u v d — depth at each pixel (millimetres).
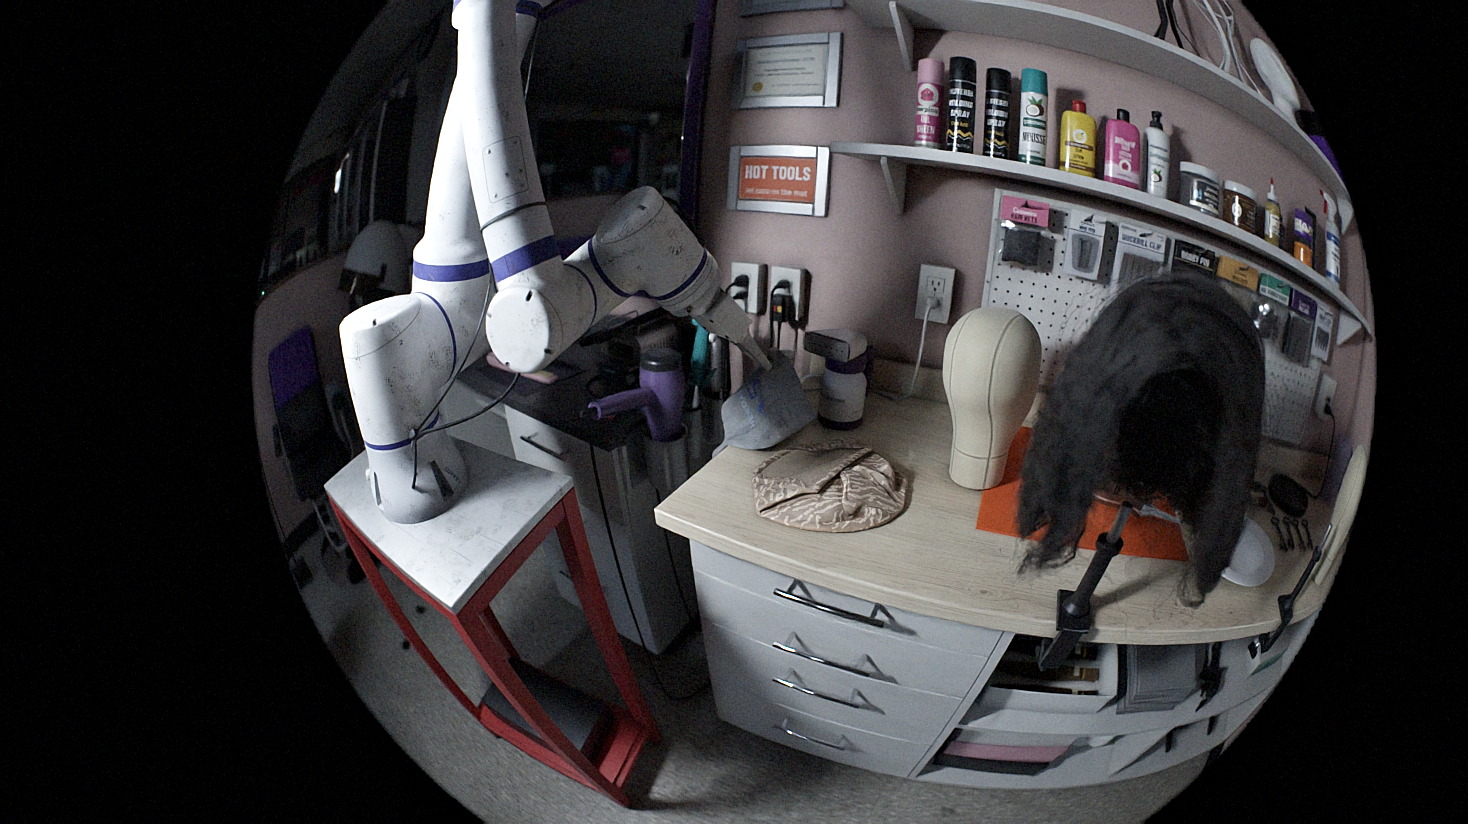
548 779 703
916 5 696
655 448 950
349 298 1368
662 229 576
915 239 1005
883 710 759
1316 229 533
